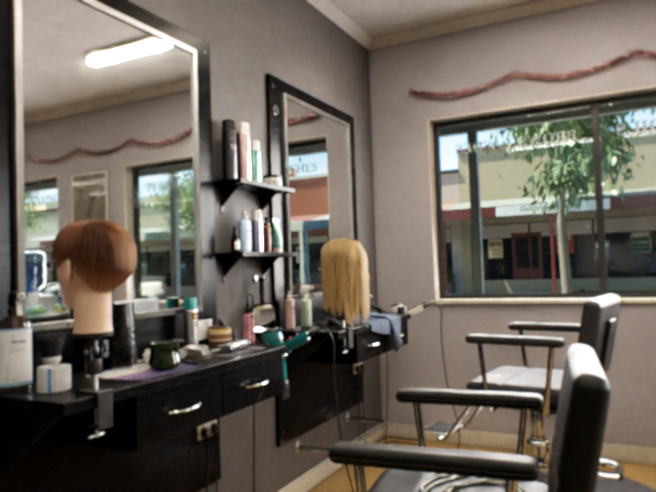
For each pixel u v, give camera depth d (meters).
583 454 1.111
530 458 1.112
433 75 3.830
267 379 2.120
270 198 2.726
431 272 3.812
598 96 3.397
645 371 3.244
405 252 3.896
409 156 3.896
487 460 1.111
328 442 3.249
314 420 3.081
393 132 3.951
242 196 2.621
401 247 3.910
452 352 3.740
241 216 2.503
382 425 3.279
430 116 3.834
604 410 1.108
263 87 2.819
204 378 1.828
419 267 3.850
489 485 1.542
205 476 2.281
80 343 1.790
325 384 3.210
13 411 1.544
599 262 3.444
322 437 3.189
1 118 1.595
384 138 3.980
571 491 1.117
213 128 2.456
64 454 1.722
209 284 2.357
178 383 1.690
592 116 3.475
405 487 1.548
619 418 3.298
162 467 2.076
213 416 1.858
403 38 3.905
